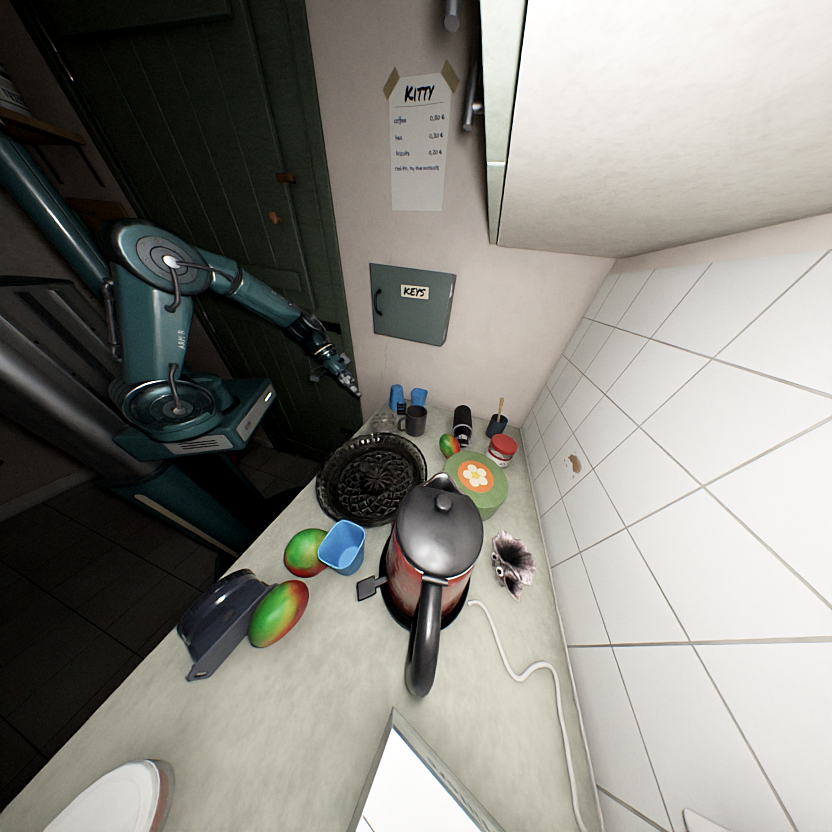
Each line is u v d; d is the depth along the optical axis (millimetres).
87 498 1163
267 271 699
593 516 318
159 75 494
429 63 381
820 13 63
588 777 224
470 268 547
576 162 148
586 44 79
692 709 165
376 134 454
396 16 363
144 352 289
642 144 123
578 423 420
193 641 240
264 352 1011
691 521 197
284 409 1265
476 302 590
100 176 710
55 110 627
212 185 604
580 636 285
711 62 79
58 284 340
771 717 131
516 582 324
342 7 373
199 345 1117
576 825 203
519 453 659
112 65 510
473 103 176
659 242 295
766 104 92
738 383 190
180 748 211
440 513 240
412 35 369
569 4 69
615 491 290
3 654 714
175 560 981
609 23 72
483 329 628
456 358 710
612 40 77
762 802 127
